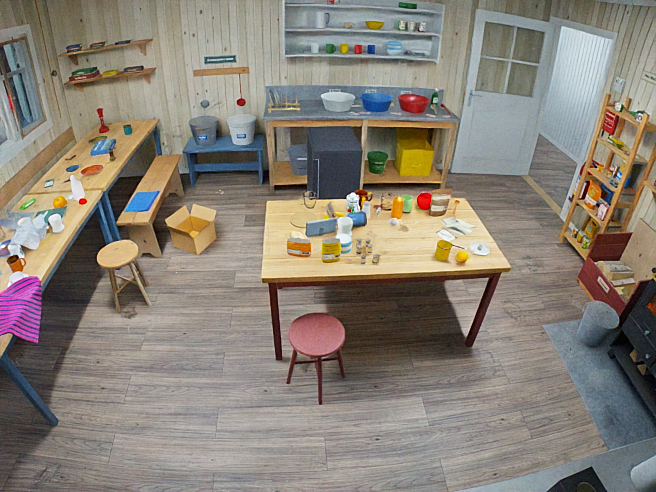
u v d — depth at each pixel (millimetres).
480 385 2329
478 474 1844
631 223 2902
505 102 4221
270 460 1938
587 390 2222
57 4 3280
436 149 4700
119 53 3708
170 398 2216
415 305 2920
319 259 2167
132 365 2391
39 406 1820
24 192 3231
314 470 1899
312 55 3709
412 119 3829
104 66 3771
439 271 2102
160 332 2639
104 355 2434
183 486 1775
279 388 2322
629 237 2889
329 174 3280
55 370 2283
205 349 2542
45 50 3367
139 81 3921
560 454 1881
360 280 2145
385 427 2114
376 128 4489
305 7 3636
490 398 2246
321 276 2057
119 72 3779
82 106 3990
